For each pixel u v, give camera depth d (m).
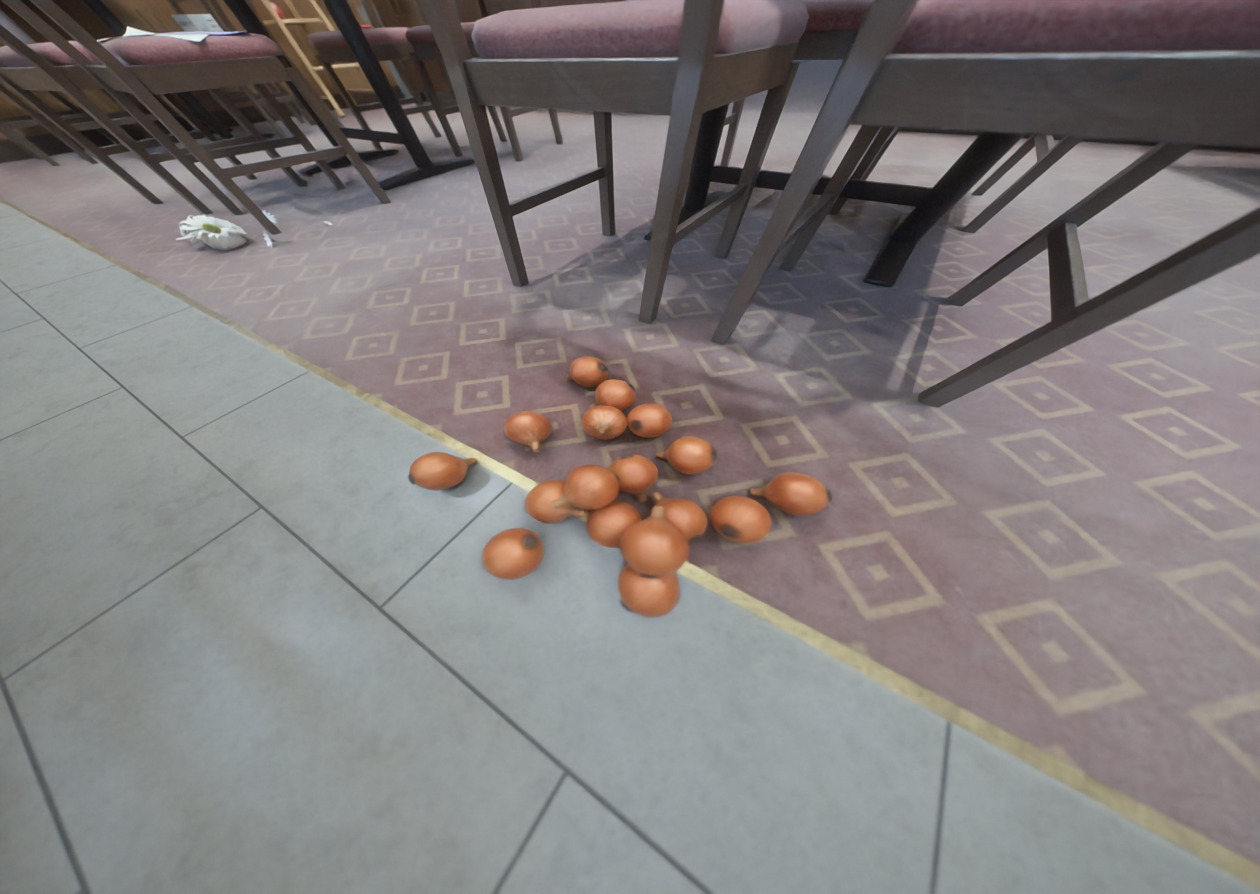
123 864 0.244
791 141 1.541
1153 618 0.318
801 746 0.271
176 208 1.213
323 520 0.411
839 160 1.321
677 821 0.248
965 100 0.268
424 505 0.420
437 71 2.444
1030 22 0.240
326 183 1.355
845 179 0.571
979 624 0.320
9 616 0.353
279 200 1.233
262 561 0.382
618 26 0.347
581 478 0.330
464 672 0.309
